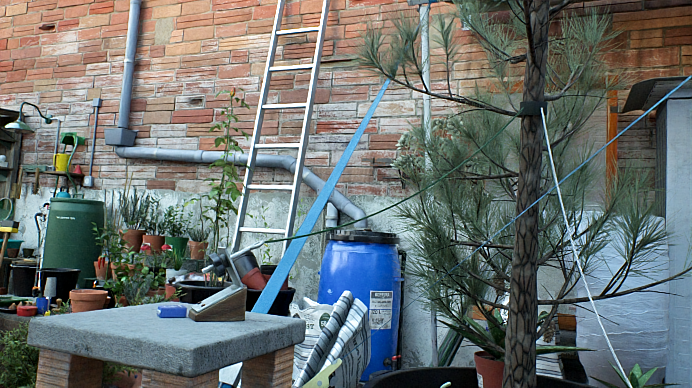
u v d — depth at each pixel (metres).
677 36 2.983
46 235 4.135
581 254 1.505
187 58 4.347
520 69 3.292
